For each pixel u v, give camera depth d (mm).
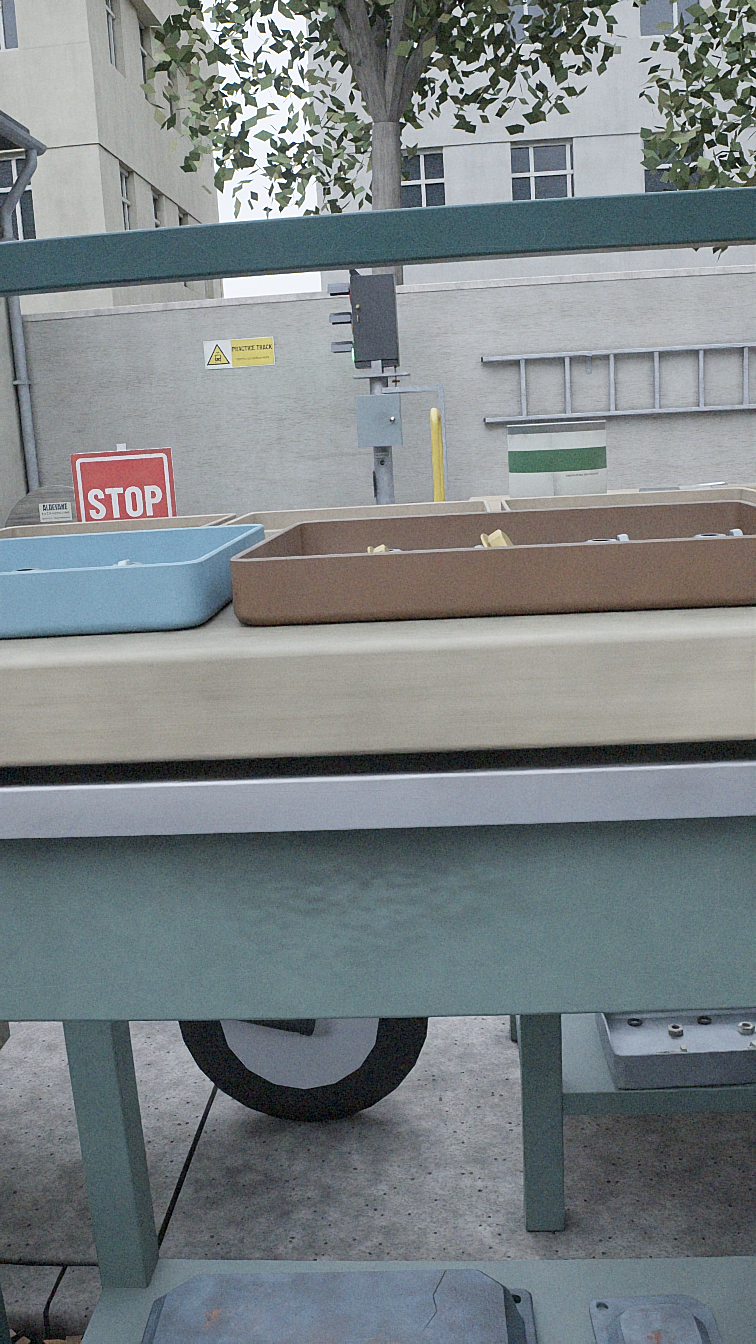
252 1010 518
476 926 502
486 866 495
